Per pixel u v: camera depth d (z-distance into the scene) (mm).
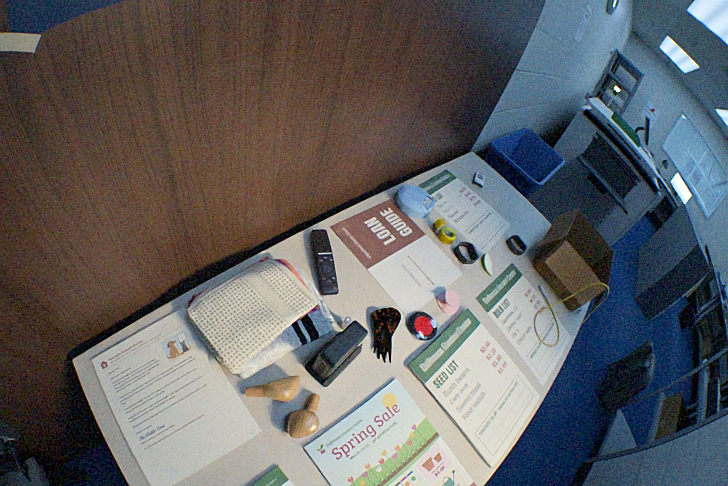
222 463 463
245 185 519
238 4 250
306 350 574
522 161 1338
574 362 1436
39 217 303
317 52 368
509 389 558
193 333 561
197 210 494
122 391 493
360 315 620
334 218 738
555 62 843
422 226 761
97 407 476
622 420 1136
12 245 297
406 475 471
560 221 734
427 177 867
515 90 856
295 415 485
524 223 837
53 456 852
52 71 190
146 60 251
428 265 699
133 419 473
